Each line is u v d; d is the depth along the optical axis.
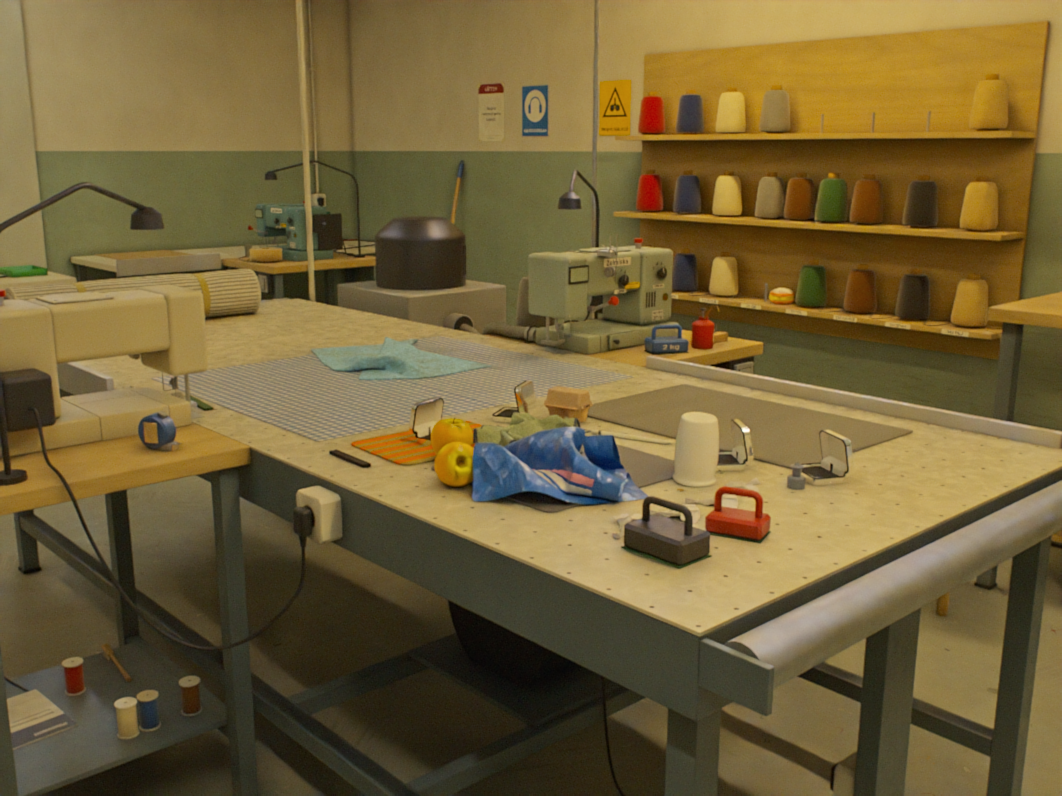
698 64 4.666
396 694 2.753
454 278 3.968
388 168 6.512
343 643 3.037
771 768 2.426
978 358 3.956
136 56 5.767
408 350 3.020
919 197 3.872
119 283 3.417
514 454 1.907
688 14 4.687
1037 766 2.434
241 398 2.479
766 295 4.487
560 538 1.593
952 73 3.847
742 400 2.442
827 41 4.193
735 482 1.830
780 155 4.430
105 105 5.703
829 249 4.327
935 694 2.755
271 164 6.404
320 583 3.456
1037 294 3.762
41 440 1.932
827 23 4.201
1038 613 2.089
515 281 5.806
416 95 6.198
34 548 3.537
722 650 1.262
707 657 1.281
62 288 3.299
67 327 2.072
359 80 6.595
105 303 2.119
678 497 1.781
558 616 1.474
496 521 1.666
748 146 4.540
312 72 6.456
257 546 3.777
